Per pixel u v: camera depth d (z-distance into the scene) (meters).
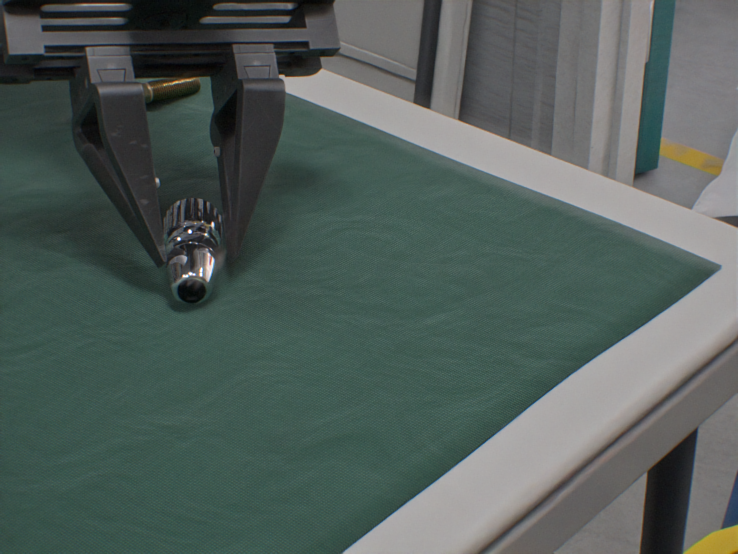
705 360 0.656
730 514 0.486
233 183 0.695
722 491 1.717
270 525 0.558
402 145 0.802
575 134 2.120
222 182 0.711
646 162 2.295
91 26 0.700
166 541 0.551
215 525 0.558
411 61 2.190
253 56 0.698
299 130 0.816
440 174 0.776
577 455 0.597
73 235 0.729
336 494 0.573
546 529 0.596
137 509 0.566
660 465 0.763
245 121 0.686
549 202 0.753
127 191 0.671
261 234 0.729
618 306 0.677
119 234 0.729
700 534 1.659
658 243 0.721
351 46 2.251
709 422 1.821
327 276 0.699
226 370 0.639
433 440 0.599
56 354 0.648
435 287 0.691
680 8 2.854
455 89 2.144
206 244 0.681
